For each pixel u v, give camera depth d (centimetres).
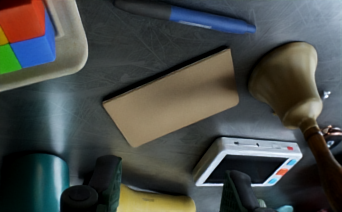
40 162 37.8
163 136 42.4
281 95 35.5
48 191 36.3
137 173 47.1
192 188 54.2
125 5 26.9
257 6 31.4
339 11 34.4
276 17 32.9
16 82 28.3
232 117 43.0
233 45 34.2
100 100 35.2
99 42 30.1
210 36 32.6
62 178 38.7
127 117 37.3
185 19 29.1
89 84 33.3
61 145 38.9
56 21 26.3
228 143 45.1
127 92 34.7
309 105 34.2
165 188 52.1
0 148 36.8
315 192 68.3
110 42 30.4
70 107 34.9
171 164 47.5
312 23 34.7
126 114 36.9
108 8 27.9
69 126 36.9
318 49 37.7
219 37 33.0
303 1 32.3
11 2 21.9
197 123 42.1
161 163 46.7
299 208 72.7
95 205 14.1
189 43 32.6
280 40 35.3
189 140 44.4
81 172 43.7
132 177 47.5
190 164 48.8
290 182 61.8
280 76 35.7
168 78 34.5
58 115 35.3
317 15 34.0
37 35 23.7
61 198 13.9
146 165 46.2
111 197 14.9
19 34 23.2
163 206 49.3
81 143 39.5
